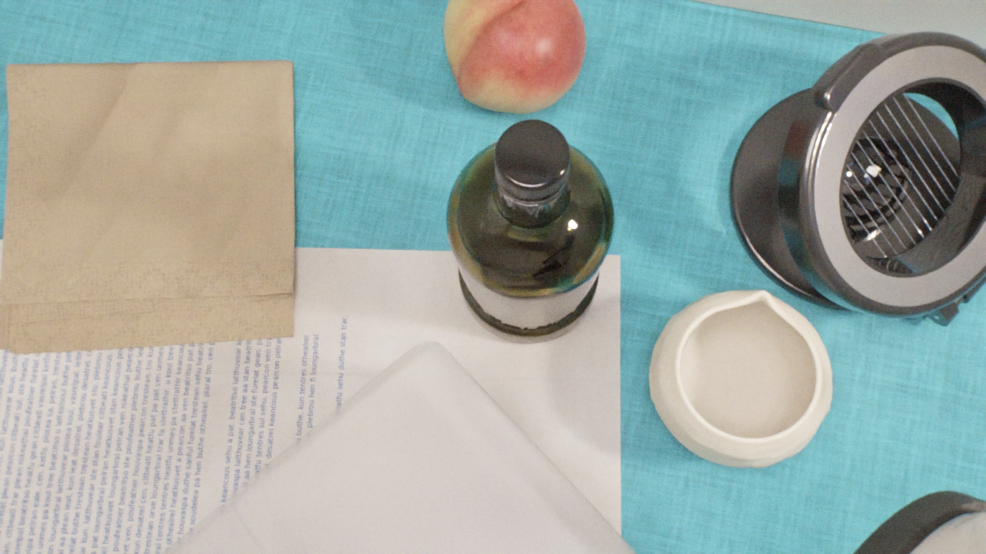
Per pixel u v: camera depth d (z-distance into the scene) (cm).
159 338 63.8
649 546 61.2
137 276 64.4
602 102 67.4
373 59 68.2
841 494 61.8
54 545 61.3
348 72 68.0
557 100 64.3
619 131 67.0
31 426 62.9
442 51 68.3
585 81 67.7
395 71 68.0
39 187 65.8
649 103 67.4
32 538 61.4
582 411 62.9
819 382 56.6
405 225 65.6
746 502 61.7
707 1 68.6
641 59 68.1
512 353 63.7
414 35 68.5
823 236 56.8
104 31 68.6
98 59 68.2
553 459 62.2
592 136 66.9
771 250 64.2
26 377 63.5
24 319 64.0
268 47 68.4
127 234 65.1
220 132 66.6
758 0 67.4
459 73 62.7
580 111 67.3
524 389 63.2
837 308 63.7
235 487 62.0
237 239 64.9
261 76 67.0
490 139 66.9
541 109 64.4
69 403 63.1
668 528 61.4
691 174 66.3
